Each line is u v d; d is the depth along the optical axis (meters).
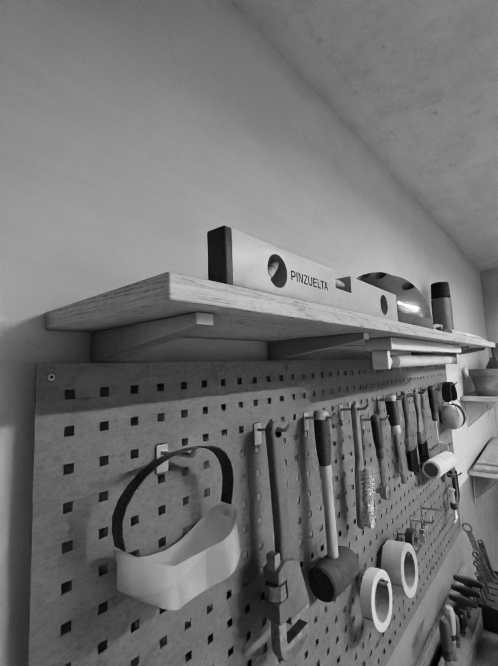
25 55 0.396
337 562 0.638
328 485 0.662
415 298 0.756
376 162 1.250
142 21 0.525
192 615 0.465
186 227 0.551
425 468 1.161
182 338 0.524
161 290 0.247
